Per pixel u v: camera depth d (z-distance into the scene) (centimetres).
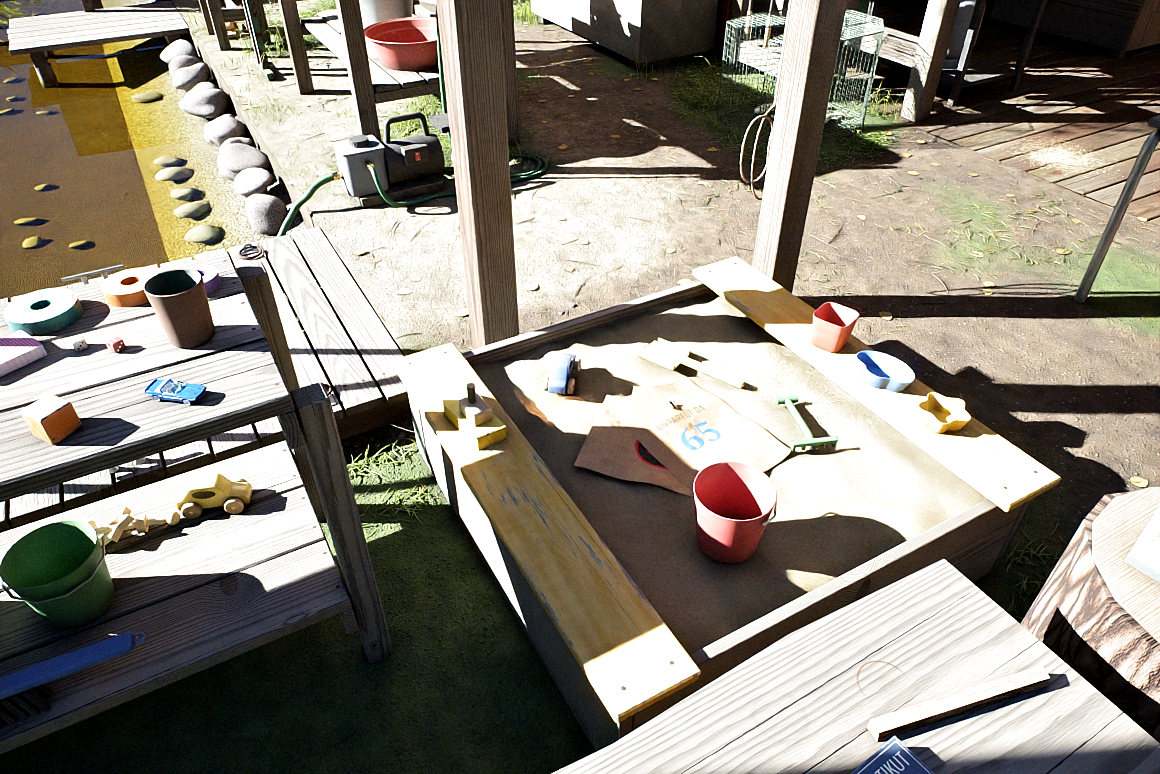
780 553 137.7
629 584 125.3
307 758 130.4
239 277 128.7
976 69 387.2
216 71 426.6
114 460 97.2
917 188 301.8
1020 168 316.5
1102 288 245.0
